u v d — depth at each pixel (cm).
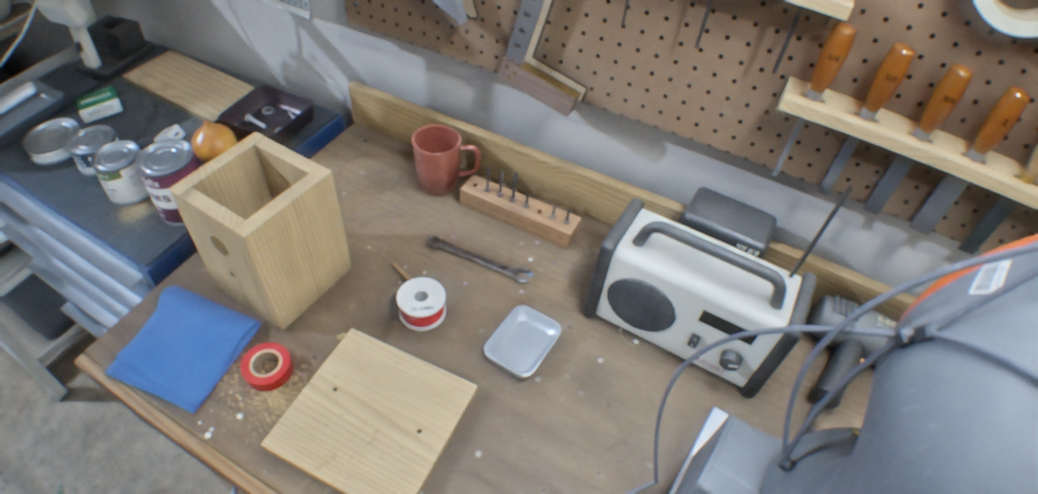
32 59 175.4
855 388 77.2
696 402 74.6
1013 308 30.2
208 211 65.9
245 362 71.9
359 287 83.5
